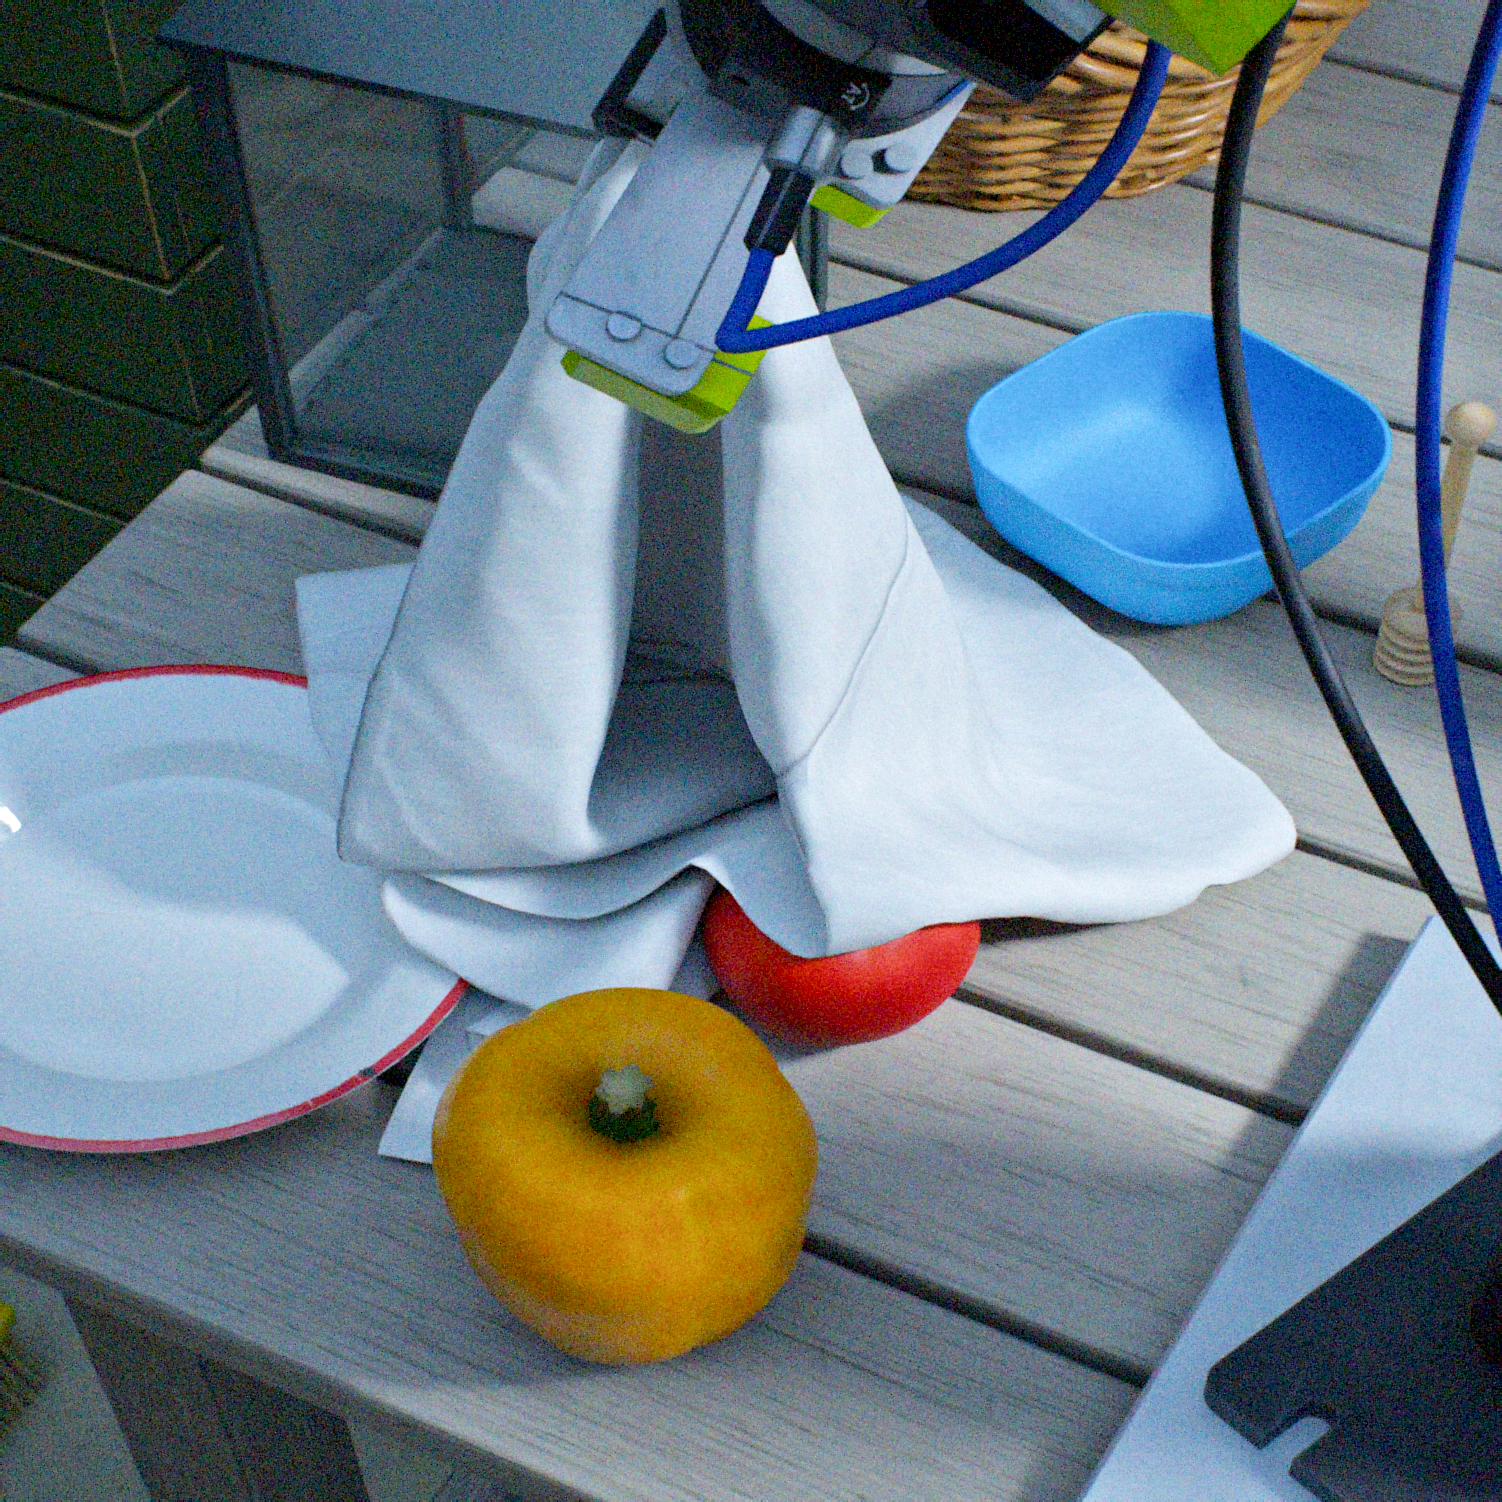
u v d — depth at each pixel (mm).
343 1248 737
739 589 696
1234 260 556
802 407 669
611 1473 696
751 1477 694
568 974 745
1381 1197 724
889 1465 696
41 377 1554
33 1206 746
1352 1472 667
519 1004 746
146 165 1380
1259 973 788
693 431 559
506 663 719
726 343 497
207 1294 729
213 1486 995
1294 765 836
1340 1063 751
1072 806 817
